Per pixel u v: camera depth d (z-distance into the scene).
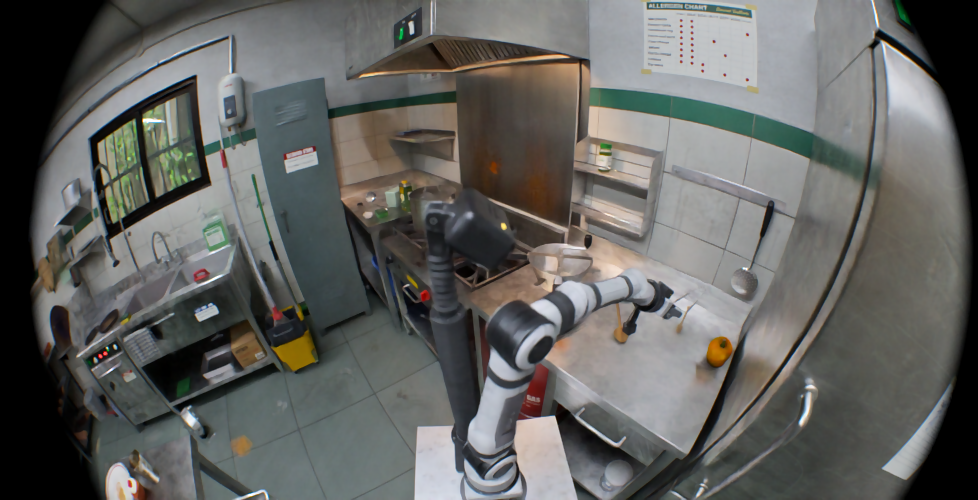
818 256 0.298
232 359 1.423
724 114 0.702
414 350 1.942
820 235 0.311
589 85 1.043
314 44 1.497
